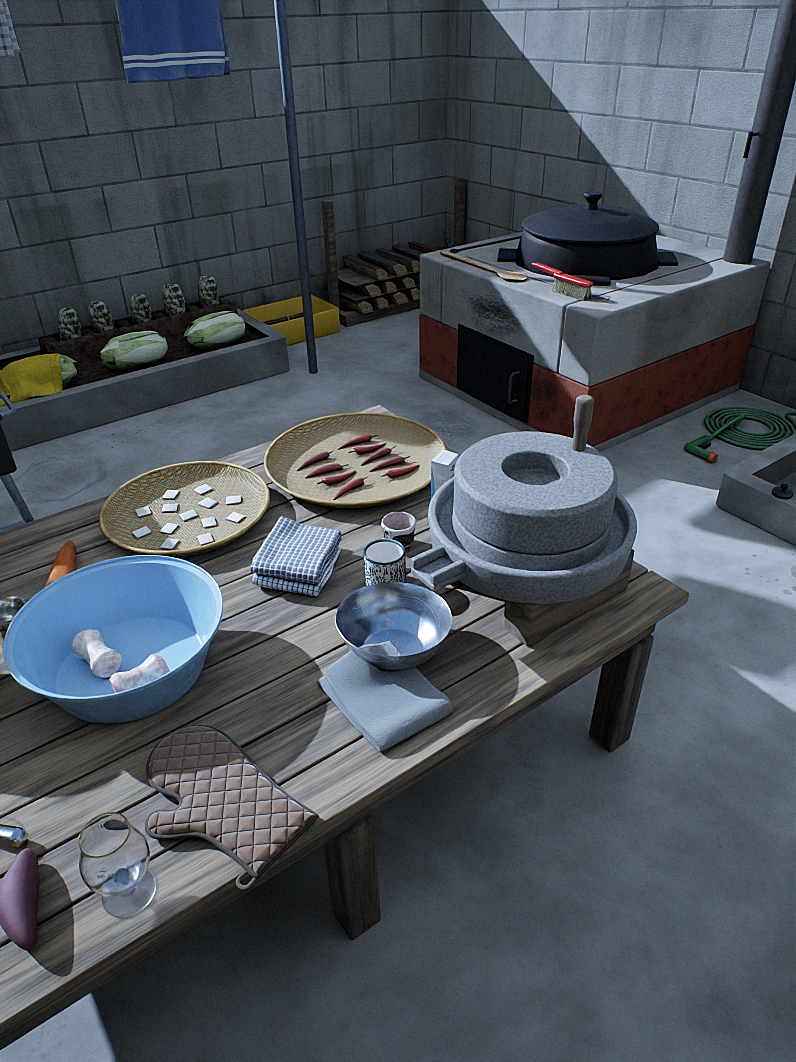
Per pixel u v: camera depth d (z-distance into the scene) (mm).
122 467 2852
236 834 1049
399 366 3587
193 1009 1299
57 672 1341
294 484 1855
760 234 2987
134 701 1195
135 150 3332
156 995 1319
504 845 1541
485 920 1415
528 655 1362
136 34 2433
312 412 3201
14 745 1219
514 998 1303
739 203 2848
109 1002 1311
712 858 1507
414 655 1256
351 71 3743
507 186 3999
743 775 1666
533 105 3671
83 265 3425
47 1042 1261
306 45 3556
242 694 1301
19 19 2880
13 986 916
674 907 1427
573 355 2643
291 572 1482
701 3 2855
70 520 1756
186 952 1378
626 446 2900
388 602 1430
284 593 1526
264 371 3487
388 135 4023
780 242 2934
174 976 1344
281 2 2703
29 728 1247
